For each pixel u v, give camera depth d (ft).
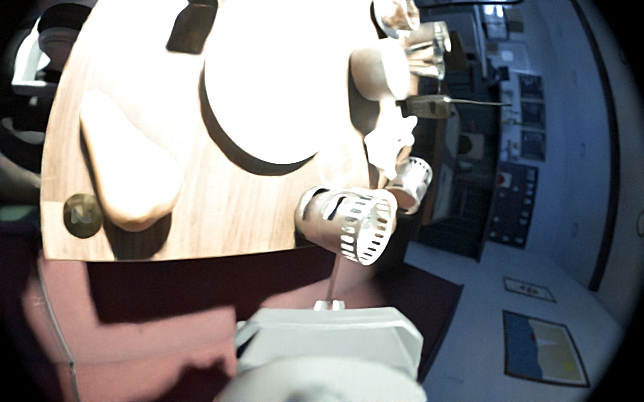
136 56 0.436
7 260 0.431
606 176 3.904
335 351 0.303
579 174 6.892
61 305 0.786
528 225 11.296
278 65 0.784
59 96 0.294
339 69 1.071
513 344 2.349
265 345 0.320
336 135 1.150
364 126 1.330
